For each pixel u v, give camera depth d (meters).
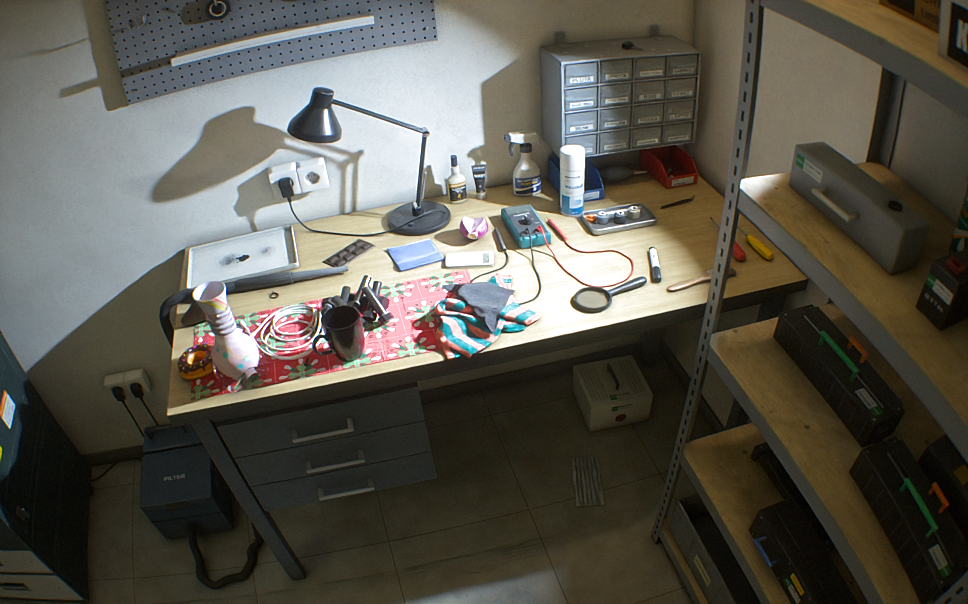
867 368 1.228
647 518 2.096
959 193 1.033
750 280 1.606
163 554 2.035
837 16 0.766
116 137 1.602
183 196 1.778
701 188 1.959
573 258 1.714
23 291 1.794
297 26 1.528
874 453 1.067
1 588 1.641
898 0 0.827
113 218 1.751
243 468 1.568
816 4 0.809
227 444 1.501
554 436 2.397
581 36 1.772
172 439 2.169
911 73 0.666
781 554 1.337
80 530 1.943
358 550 2.063
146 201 1.752
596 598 1.883
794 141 1.539
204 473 2.050
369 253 1.784
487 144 1.929
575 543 2.045
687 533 1.808
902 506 0.966
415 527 2.128
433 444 2.400
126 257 1.843
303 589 1.947
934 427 1.175
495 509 2.169
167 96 1.578
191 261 1.808
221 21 1.469
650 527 2.068
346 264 1.749
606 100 1.742
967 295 0.807
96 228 1.753
